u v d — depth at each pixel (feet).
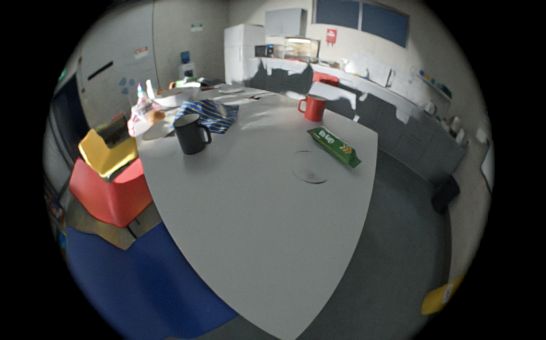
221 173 1.039
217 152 1.215
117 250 0.764
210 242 0.664
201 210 0.803
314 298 0.455
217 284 0.498
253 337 1.165
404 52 2.900
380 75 4.757
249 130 1.499
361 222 0.762
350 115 2.903
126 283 0.543
